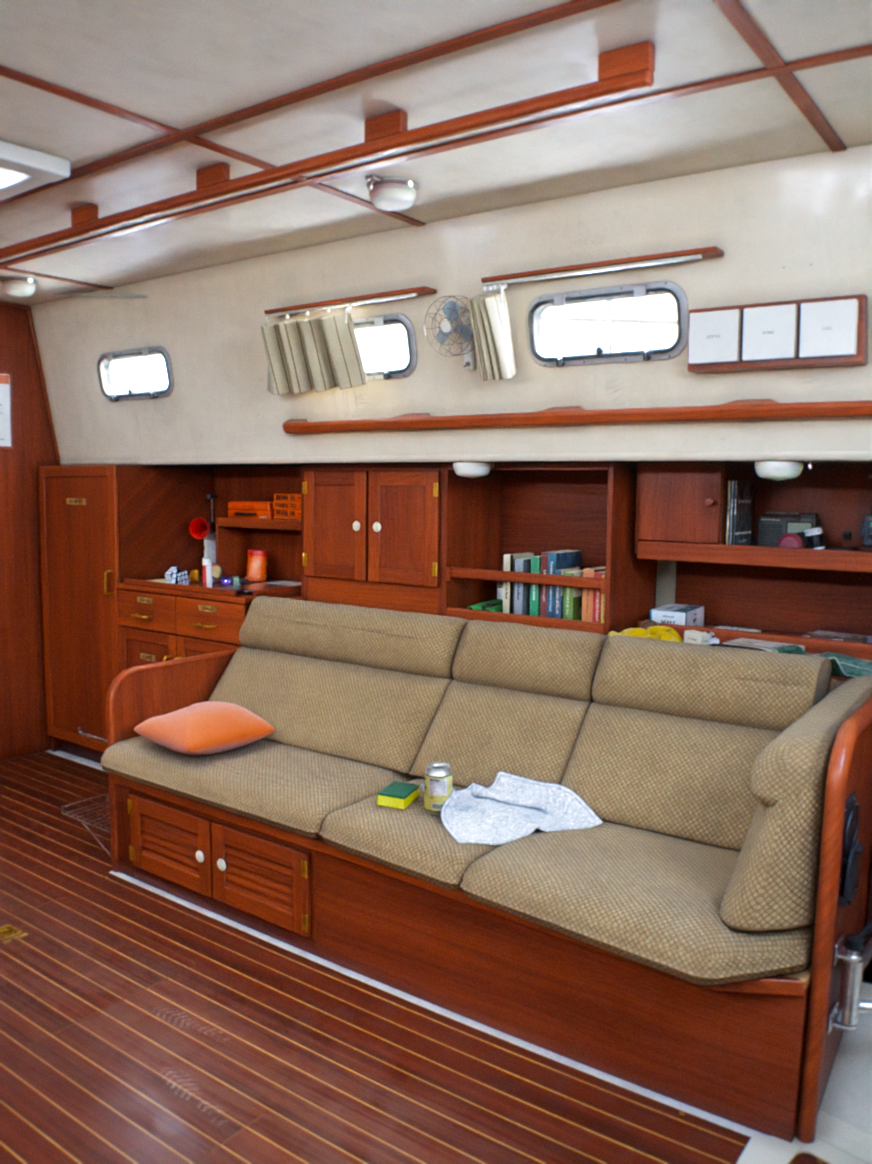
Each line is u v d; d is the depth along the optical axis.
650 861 1.933
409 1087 1.818
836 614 2.761
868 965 1.920
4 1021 2.010
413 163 2.143
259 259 3.053
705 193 2.175
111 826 2.817
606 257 2.363
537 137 1.968
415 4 1.411
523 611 2.922
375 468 3.179
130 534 3.713
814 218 2.051
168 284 3.342
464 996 2.067
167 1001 2.113
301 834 2.273
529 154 2.072
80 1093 1.770
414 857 2.034
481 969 2.033
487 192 2.353
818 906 1.604
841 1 1.359
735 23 1.433
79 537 3.816
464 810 2.219
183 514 3.922
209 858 2.534
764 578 2.882
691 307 2.272
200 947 2.373
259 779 2.459
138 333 3.512
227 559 3.852
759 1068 1.671
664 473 2.683
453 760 2.446
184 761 2.613
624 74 1.541
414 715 2.607
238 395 3.284
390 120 1.835
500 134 1.936
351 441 3.035
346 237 2.803
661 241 2.269
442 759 2.463
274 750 2.715
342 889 2.265
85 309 3.664
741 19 1.419
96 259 3.074
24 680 3.997
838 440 2.155
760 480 2.836
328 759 2.631
